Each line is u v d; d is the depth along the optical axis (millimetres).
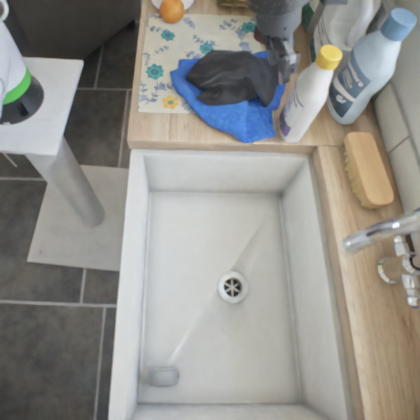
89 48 1897
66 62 852
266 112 749
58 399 1248
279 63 579
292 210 857
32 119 770
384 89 743
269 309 826
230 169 826
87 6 1692
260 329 804
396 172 697
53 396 1252
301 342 757
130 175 739
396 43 578
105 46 2089
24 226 1555
